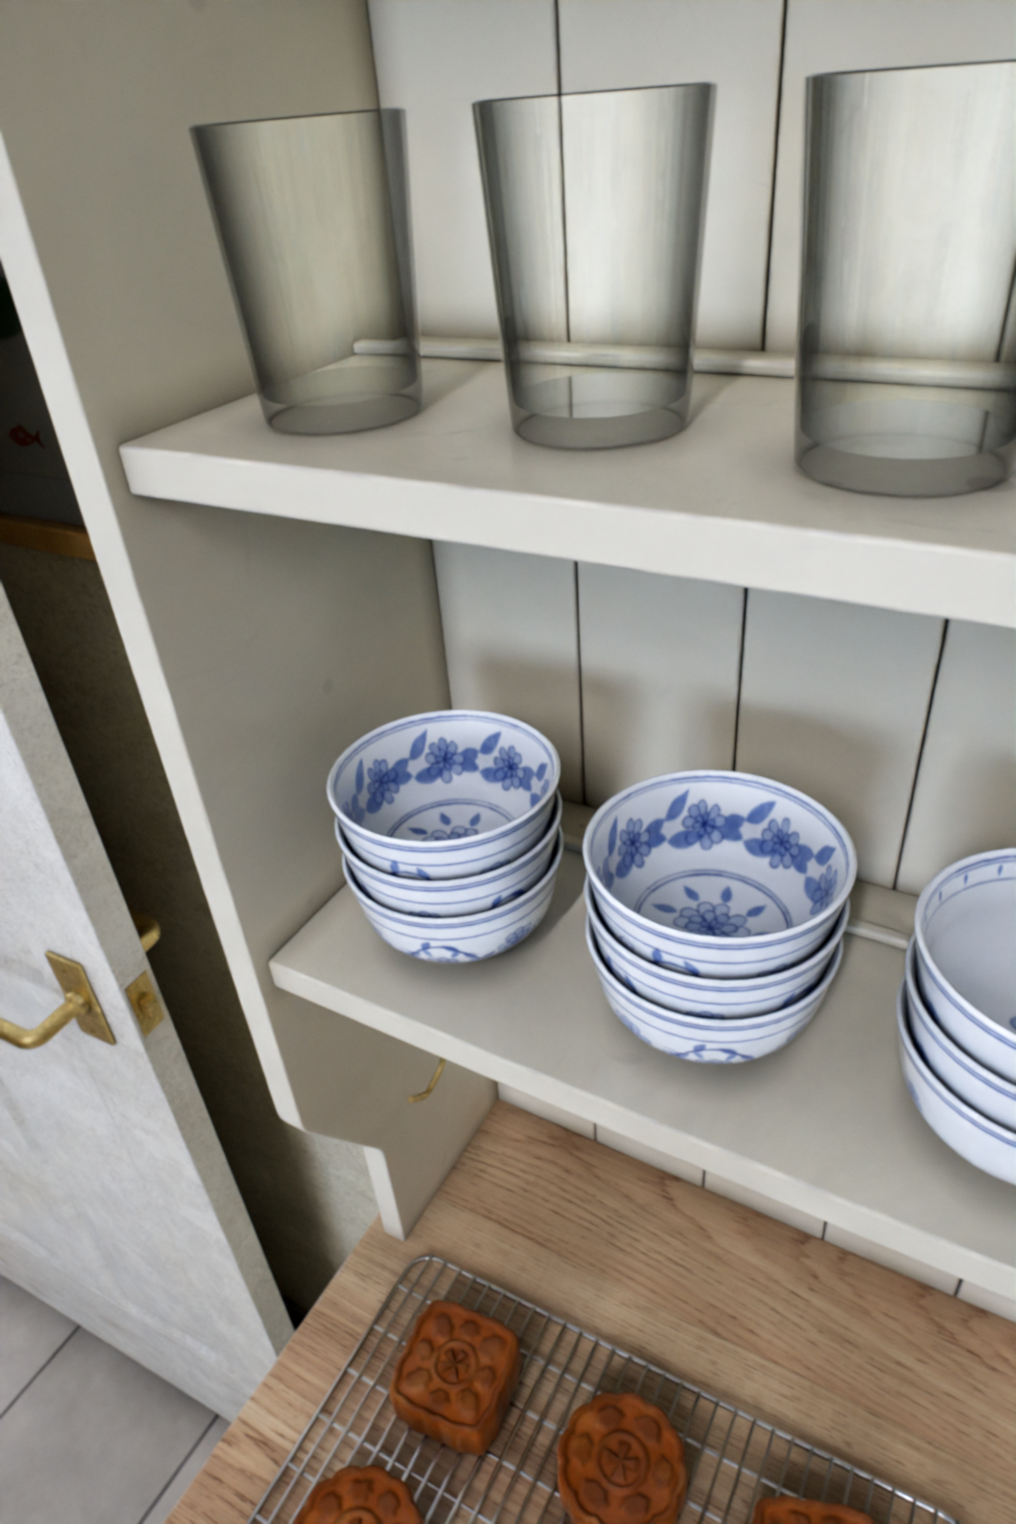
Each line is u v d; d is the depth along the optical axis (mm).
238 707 468
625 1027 477
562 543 298
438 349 457
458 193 460
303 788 526
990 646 448
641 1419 606
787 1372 671
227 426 386
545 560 545
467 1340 654
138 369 377
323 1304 732
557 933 534
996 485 275
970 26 338
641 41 390
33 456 736
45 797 699
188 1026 1166
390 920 472
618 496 289
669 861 476
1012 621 244
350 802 501
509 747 524
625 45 394
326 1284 1408
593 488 296
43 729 686
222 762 467
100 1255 1323
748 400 365
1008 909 415
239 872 496
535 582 556
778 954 383
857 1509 603
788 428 333
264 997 538
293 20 403
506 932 479
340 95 435
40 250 332
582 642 562
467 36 422
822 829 437
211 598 437
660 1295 720
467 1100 813
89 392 361
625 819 461
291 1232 1366
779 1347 684
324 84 426
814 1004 415
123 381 372
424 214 474
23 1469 1428
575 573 541
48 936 812
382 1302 730
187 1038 1187
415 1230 776
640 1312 711
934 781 498
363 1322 719
